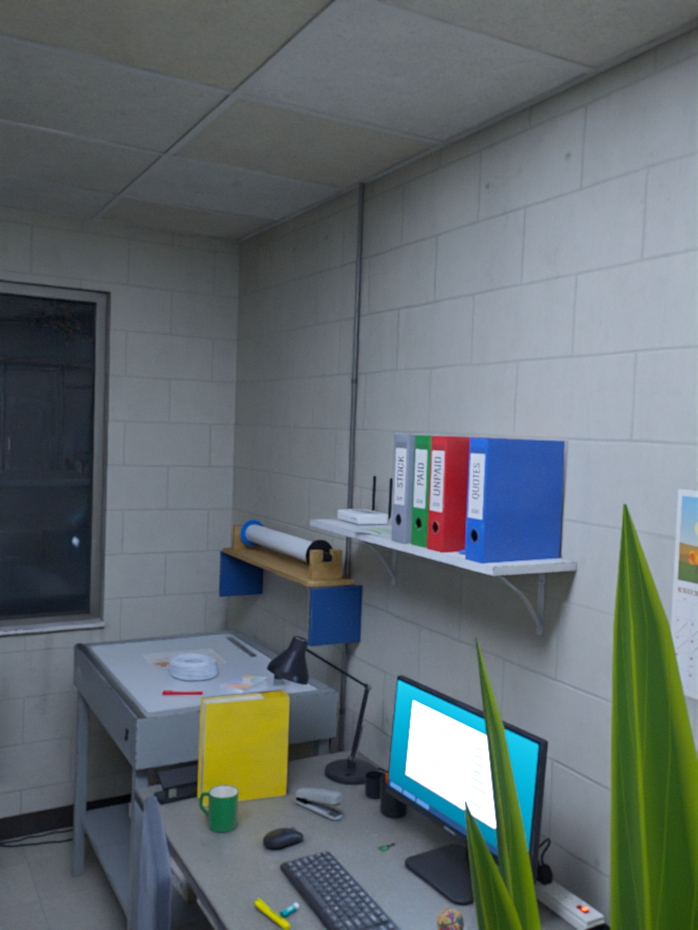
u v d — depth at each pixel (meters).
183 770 2.511
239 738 2.463
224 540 4.108
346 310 3.119
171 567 3.989
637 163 1.930
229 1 1.769
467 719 2.066
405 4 1.753
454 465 2.137
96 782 3.884
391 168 2.817
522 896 0.276
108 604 3.858
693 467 1.789
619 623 0.245
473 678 2.438
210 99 2.299
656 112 1.886
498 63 2.013
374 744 2.919
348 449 3.097
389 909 1.956
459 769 2.078
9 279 3.575
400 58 2.003
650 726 0.247
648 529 1.890
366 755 2.966
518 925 0.229
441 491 2.138
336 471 3.177
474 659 2.434
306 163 2.819
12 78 2.222
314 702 2.902
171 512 3.972
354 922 1.863
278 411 3.644
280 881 2.056
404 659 2.757
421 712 2.214
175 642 3.524
